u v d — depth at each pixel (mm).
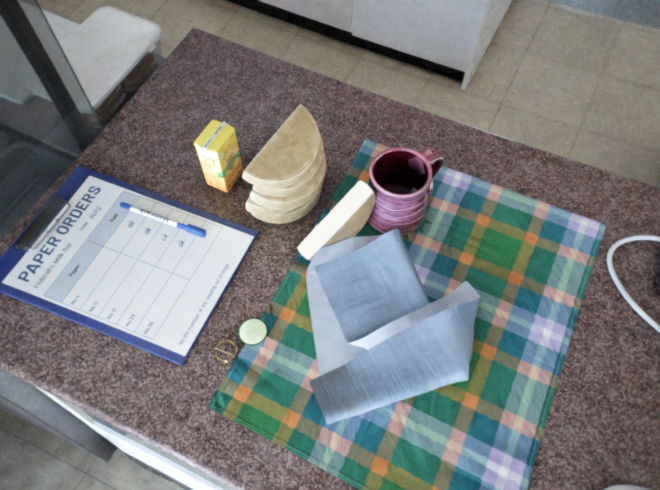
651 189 989
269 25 2621
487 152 1031
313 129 876
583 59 2499
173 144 1043
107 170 1015
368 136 1051
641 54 2505
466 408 810
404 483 763
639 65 2475
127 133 1055
